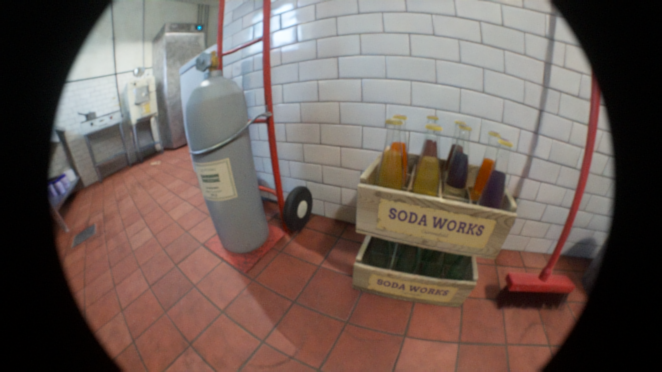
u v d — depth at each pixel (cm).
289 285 52.8
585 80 19.0
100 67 109.1
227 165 49.8
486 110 42.1
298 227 73.9
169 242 63.9
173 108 202.4
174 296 41.0
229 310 42.0
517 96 34.7
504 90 36.4
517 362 17.7
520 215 46.3
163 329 29.2
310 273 57.3
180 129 222.9
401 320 39.9
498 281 42.0
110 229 62.1
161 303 36.8
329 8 47.7
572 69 20.4
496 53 32.9
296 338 36.8
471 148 49.0
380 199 36.6
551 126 31.0
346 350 33.7
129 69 152.6
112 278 36.9
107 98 134.4
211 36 274.8
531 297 27.5
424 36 41.3
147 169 159.5
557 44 20.3
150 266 49.0
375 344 34.5
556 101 27.3
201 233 72.3
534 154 37.6
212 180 49.5
